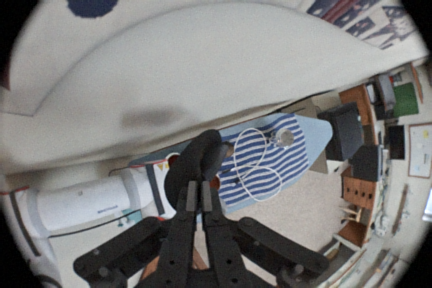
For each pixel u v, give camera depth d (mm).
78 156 277
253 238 57
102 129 206
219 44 119
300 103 892
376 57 170
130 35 66
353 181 1332
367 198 1027
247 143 550
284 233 1498
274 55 169
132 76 116
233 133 545
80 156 289
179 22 75
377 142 865
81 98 95
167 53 107
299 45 145
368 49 134
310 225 1552
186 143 526
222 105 404
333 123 628
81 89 83
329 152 717
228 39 114
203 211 76
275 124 564
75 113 109
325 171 802
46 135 90
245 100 432
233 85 260
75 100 90
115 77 102
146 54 95
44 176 167
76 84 73
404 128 525
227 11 75
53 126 91
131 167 302
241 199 543
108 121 189
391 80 372
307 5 56
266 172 557
